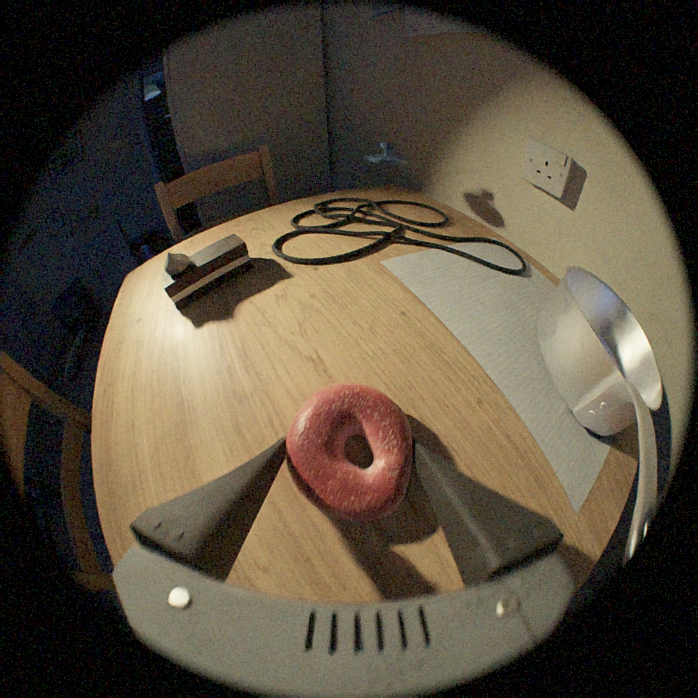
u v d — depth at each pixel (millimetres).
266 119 503
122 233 1248
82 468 650
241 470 97
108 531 89
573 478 113
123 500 114
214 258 241
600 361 109
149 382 189
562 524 92
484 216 391
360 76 352
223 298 256
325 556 110
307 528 122
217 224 591
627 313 140
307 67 366
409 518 124
